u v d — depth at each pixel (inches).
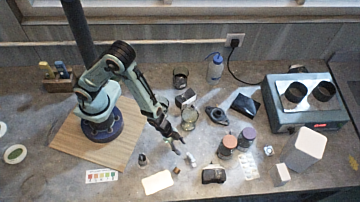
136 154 45.13
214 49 53.88
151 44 51.05
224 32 50.16
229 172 44.77
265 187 43.95
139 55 53.32
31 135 45.44
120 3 45.87
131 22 46.43
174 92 51.93
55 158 43.78
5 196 40.36
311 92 48.51
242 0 48.69
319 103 47.42
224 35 50.82
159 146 46.15
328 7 49.90
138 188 42.37
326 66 58.25
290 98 46.56
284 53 56.98
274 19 49.58
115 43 27.43
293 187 44.30
